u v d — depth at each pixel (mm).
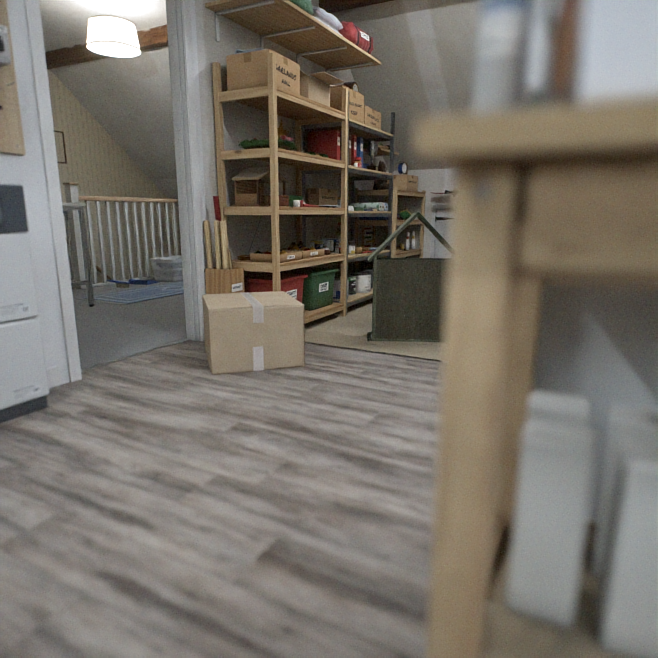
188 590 1056
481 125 482
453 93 4300
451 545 647
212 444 1720
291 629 958
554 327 938
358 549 1186
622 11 449
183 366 2587
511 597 725
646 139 425
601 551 784
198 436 1780
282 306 2487
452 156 531
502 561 1001
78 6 4145
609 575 656
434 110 4515
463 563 644
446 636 677
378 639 936
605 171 489
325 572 1110
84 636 940
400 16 3843
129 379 2383
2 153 1981
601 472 950
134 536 1231
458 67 4072
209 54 2902
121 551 1176
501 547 961
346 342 3077
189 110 2795
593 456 639
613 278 518
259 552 1174
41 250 2160
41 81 2069
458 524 636
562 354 941
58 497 1397
